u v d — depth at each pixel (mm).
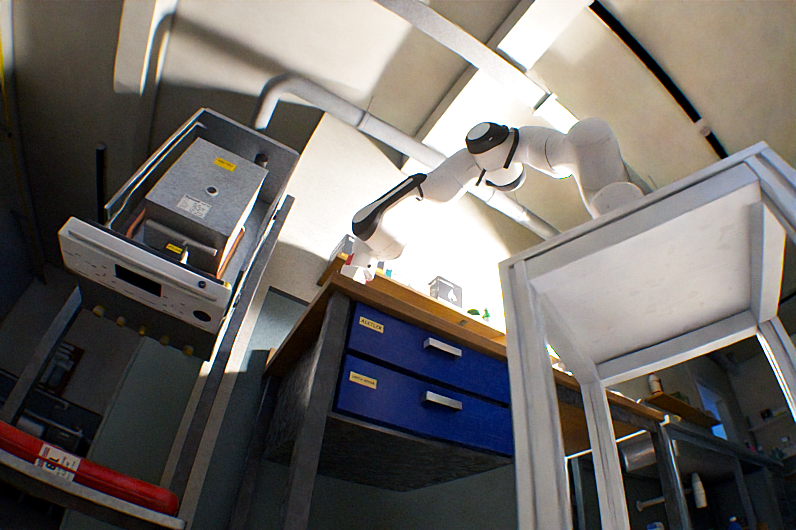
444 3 1889
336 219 1902
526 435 360
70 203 3204
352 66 2219
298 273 1592
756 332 532
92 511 642
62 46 2020
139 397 1677
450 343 966
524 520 307
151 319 869
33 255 3414
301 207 1817
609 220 443
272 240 1376
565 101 2254
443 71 2204
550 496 307
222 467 1021
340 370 798
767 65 1765
